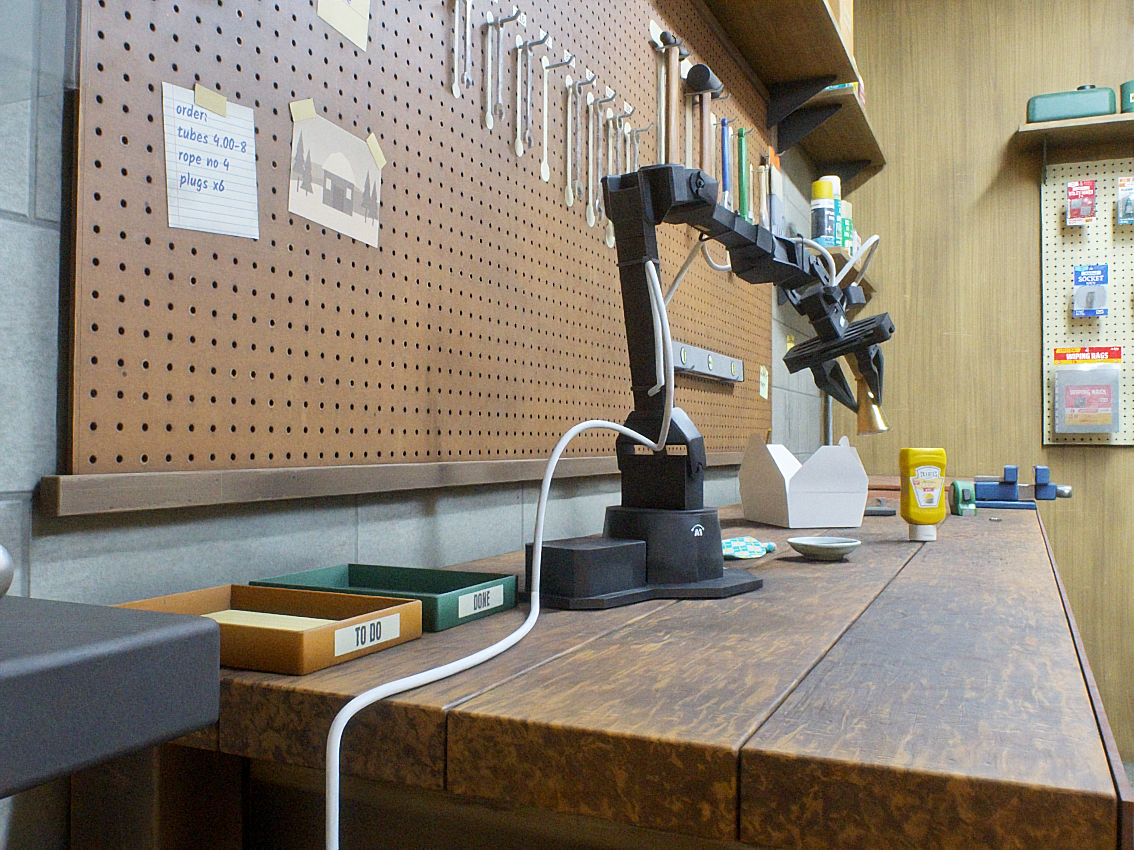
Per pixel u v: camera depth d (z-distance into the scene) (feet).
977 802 1.531
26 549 2.397
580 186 5.197
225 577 3.007
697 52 7.341
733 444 8.194
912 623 2.840
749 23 8.000
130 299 2.622
